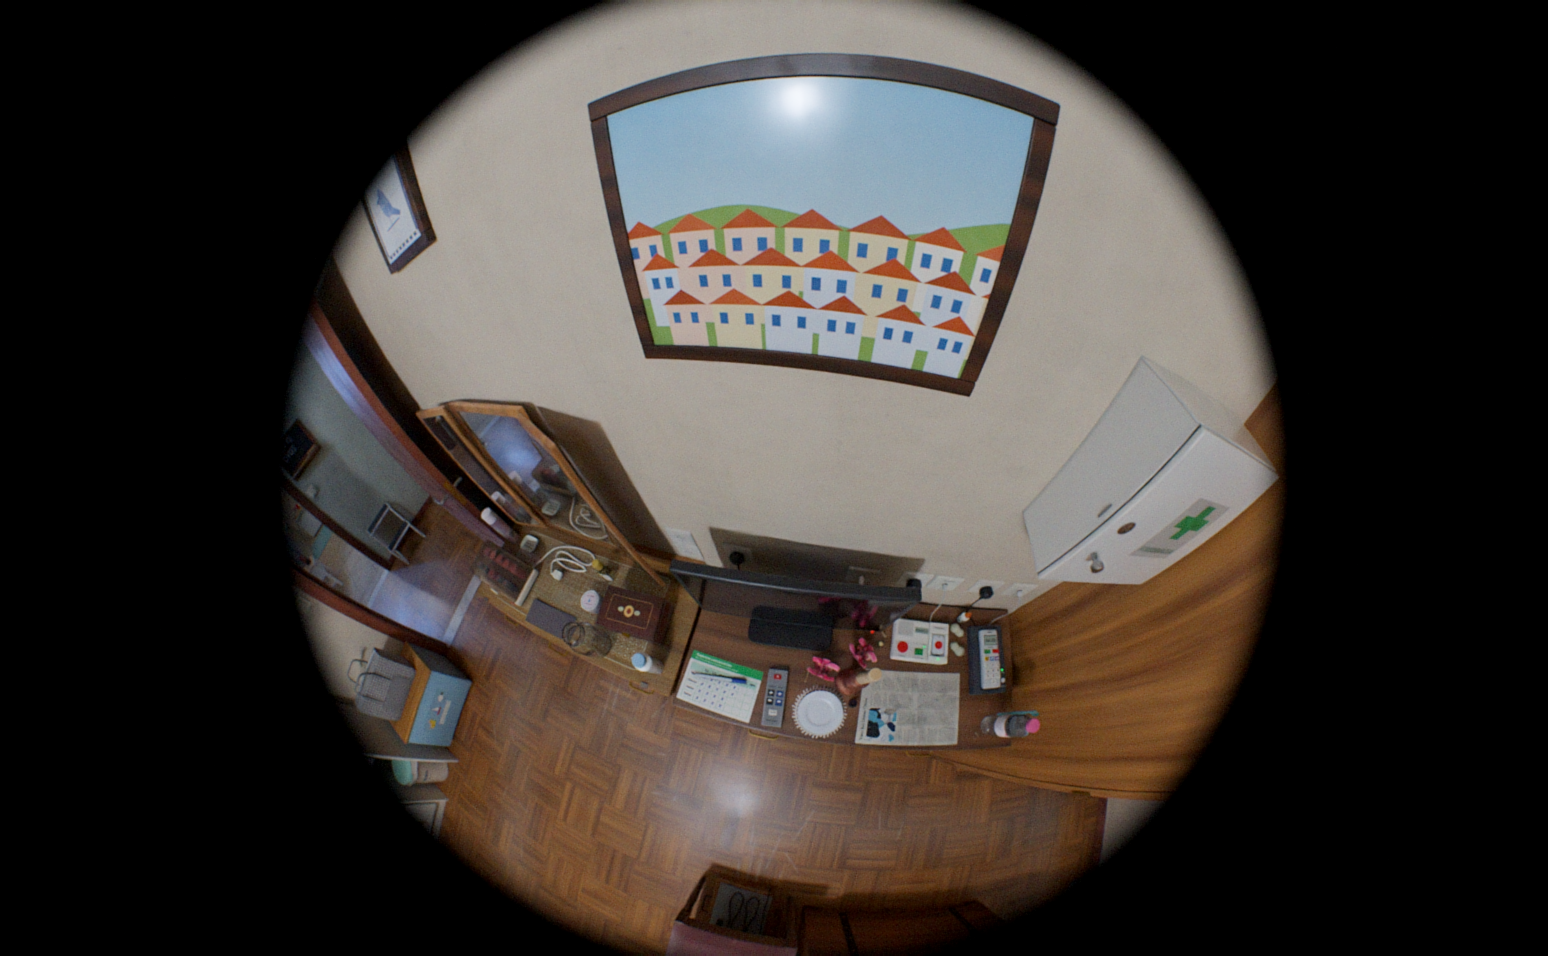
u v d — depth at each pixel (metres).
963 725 0.630
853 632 0.834
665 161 0.194
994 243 0.199
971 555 0.628
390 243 0.216
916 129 0.145
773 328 0.324
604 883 0.582
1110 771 0.257
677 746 1.141
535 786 0.861
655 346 0.366
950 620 0.836
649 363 0.413
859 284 0.267
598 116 0.150
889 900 0.587
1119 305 0.195
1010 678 0.694
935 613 0.855
